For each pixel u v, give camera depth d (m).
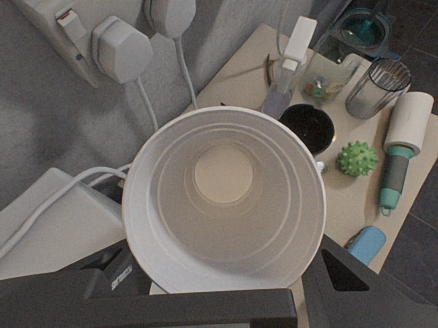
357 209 0.471
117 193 0.534
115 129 0.409
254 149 0.168
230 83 0.558
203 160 0.211
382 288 0.095
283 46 0.593
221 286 0.117
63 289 0.078
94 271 0.081
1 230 0.266
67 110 0.313
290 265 0.112
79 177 0.282
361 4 1.733
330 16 1.390
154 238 0.119
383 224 0.463
